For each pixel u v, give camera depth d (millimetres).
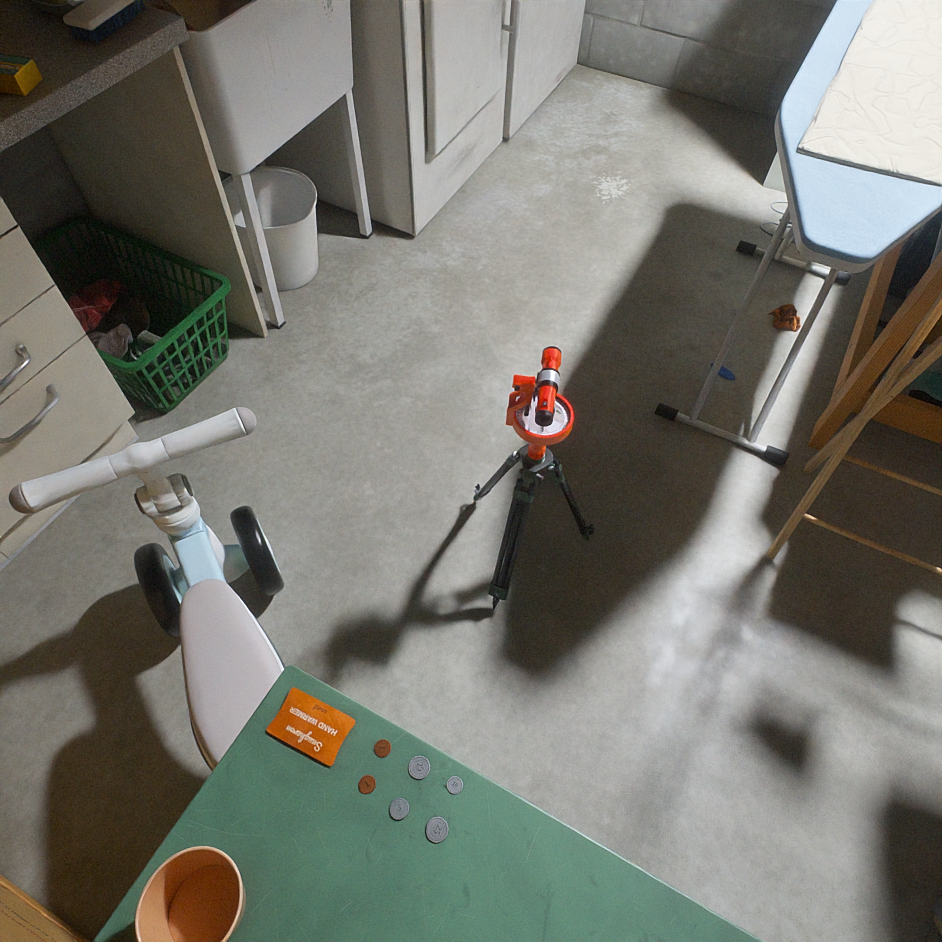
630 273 2388
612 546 1788
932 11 1538
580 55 3141
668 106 2991
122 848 1388
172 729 1513
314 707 803
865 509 1869
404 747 788
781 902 1362
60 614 1654
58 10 1395
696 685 1591
